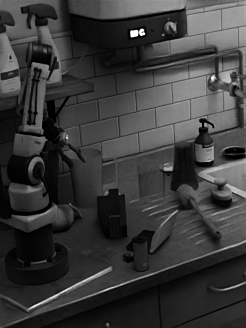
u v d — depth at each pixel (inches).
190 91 109.36
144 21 91.37
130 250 85.59
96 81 101.14
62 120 100.12
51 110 98.65
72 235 90.54
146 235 88.03
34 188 77.09
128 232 90.24
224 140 113.75
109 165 104.58
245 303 90.16
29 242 78.45
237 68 112.58
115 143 105.26
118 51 101.62
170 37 93.85
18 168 76.24
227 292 88.16
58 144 89.46
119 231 88.29
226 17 109.10
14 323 73.36
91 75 100.52
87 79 100.38
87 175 103.22
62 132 90.32
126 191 102.18
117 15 89.60
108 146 104.81
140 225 91.84
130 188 103.07
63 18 96.75
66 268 80.41
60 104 99.34
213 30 108.55
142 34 91.57
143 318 82.76
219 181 94.69
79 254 84.53
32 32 95.12
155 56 103.59
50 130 87.73
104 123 103.50
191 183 102.78
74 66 96.99
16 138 76.97
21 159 76.44
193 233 88.77
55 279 79.18
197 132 111.98
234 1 109.55
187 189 94.87
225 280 87.48
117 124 104.60
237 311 89.84
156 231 83.02
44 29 89.94
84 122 101.88
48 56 77.78
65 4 96.37
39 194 77.17
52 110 98.72
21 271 78.28
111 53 98.26
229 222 90.88
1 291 77.96
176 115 109.24
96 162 104.51
